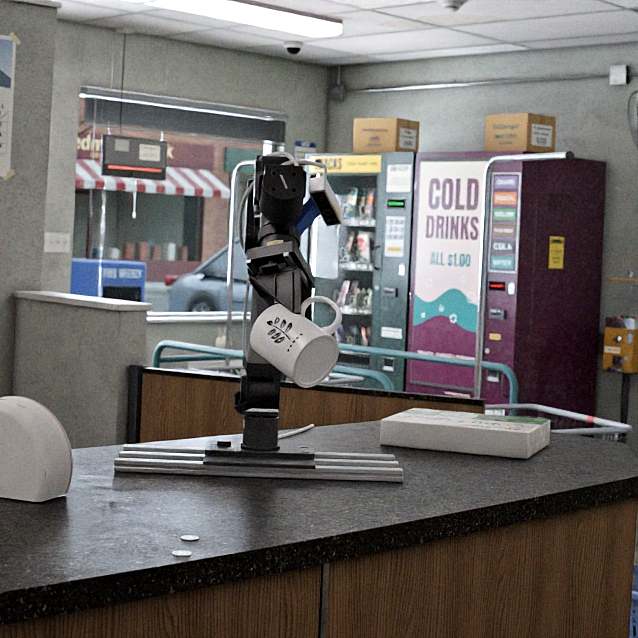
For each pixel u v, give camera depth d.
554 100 7.715
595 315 7.329
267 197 1.820
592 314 7.306
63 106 7.494
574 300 7.173
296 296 1.785
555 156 4.718
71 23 7.518
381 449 2.495
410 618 1.916
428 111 8.410
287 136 8.792
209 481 2.083
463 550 2.004
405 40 7.731
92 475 2.074
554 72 7.724
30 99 4.237
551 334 7.021
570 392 7.168
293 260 1.820
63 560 1.527
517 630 2.113
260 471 2.144
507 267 6.832
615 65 7.424
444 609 1.974
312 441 2.553
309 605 1.762
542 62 7.789
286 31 7.601
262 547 1.655
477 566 2.030
